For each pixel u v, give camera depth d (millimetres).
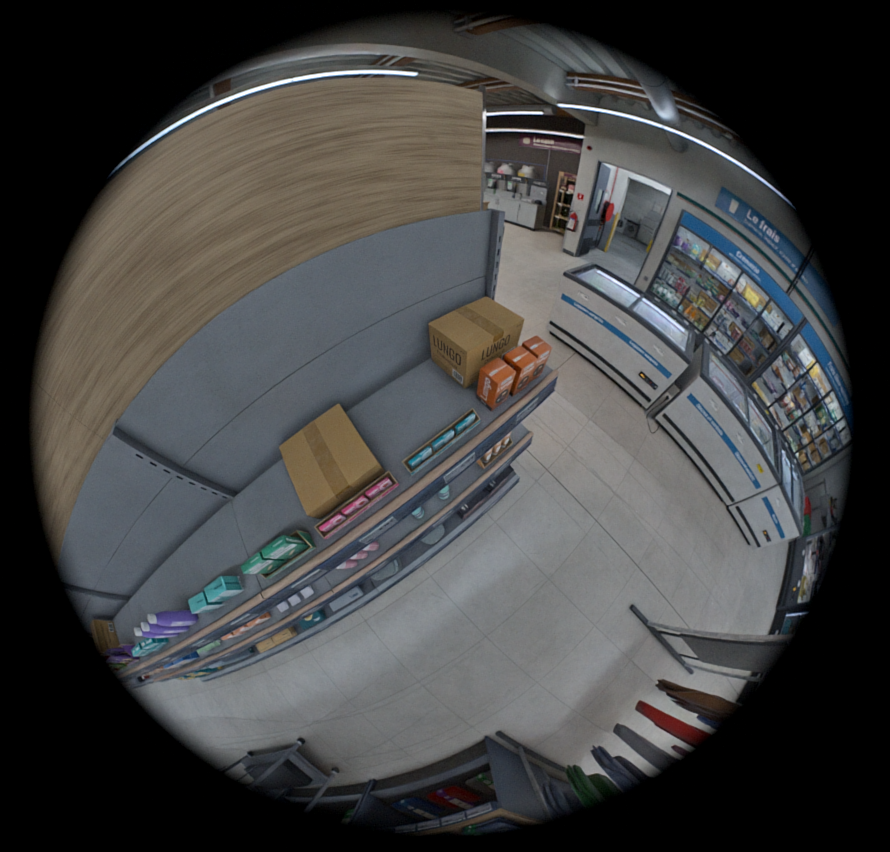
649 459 1721
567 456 1804
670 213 1764
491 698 894
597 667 902
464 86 1410
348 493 589
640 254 5196
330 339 565
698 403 1343
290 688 843
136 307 179
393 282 566
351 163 305
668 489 1550
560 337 2427
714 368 1430
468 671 1033
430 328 716
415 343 799
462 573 1414
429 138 328
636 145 1233
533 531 1530
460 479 1074
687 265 2029
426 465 654
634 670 789
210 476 514
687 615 902
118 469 227
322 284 443
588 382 2190
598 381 2196
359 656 1086
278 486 626
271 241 341
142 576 351
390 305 617
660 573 1193
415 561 1339
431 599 1326
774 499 664
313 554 528
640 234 6060
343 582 830
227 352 378
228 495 580
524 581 1353
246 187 212
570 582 1308
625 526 1458
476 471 1090
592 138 1680
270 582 475
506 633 1169
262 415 556
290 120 144
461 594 1338
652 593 1123
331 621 1111
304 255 420
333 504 574
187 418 373
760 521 823
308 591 779
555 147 3128
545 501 1634
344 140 247
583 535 1473
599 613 1145
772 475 695
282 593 488
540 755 483
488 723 764
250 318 375
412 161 370
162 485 373
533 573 1376
